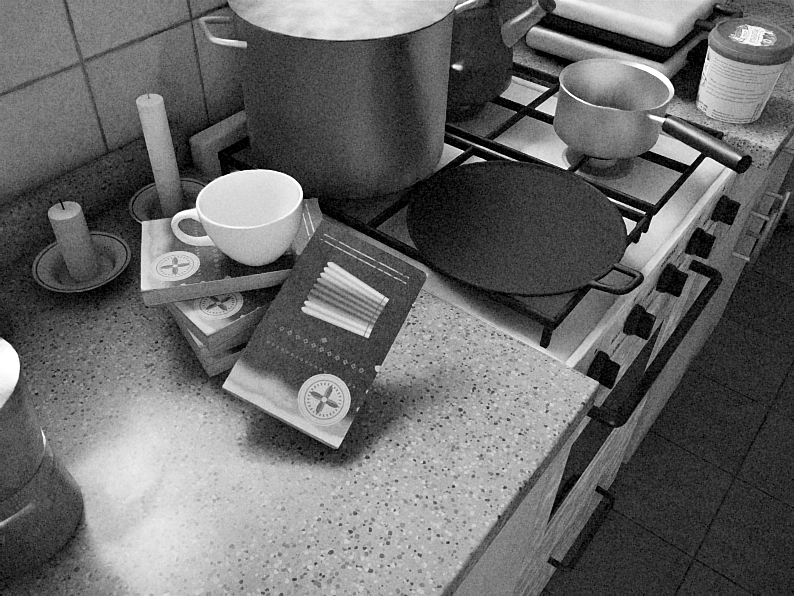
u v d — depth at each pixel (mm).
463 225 836
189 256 691
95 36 784
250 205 705
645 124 917
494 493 604
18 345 714
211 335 646
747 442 1726
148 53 846
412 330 740
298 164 843
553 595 1446
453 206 862
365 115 792
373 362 640
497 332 741
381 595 540
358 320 649
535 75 1142
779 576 1485
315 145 818
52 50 752
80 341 719
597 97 1036
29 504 521
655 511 1587
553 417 663
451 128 1010
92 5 766
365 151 823
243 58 812
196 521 580
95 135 837
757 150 1025
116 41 806
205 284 665
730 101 1038
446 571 554
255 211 707
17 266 799
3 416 461
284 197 695
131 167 875
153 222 732
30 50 734
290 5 771
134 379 685
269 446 634
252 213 707
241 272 674
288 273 681
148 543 566
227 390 622
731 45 994
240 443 635
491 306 805
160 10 834
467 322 750
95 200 854
